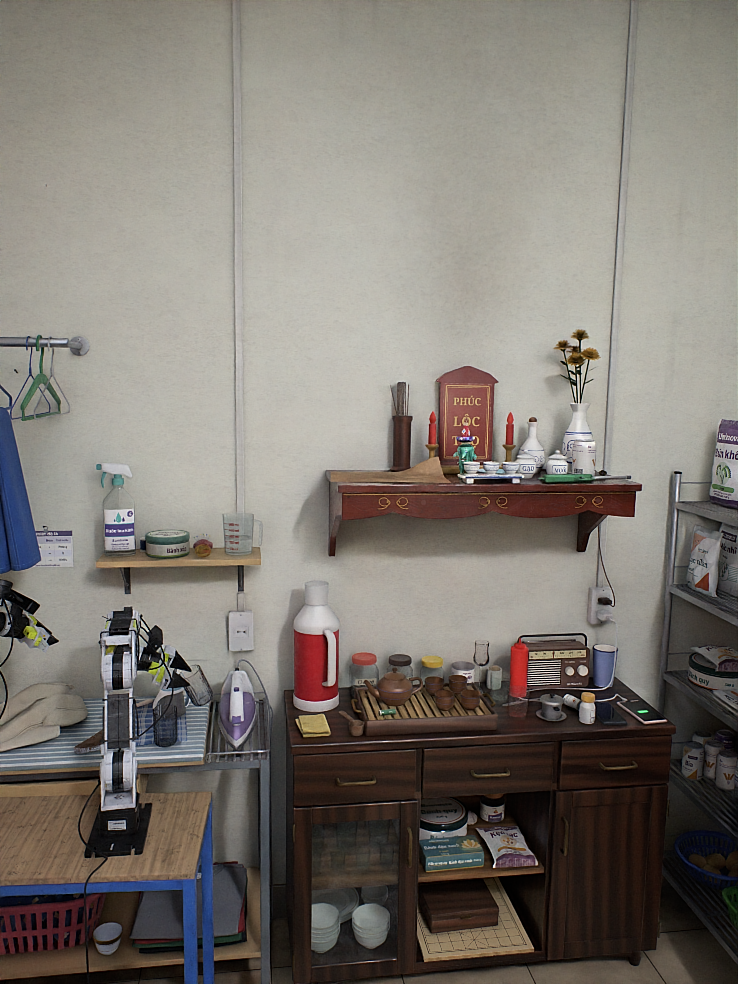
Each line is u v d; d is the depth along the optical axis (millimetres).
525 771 2360
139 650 2075
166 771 2189
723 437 2603
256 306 2463
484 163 2499
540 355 2615
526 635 2685
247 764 2220
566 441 2517
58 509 2466
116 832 1880
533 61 2475
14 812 1997
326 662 2454
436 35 2422
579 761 2381
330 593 2630
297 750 2244
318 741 2268
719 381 2718
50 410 2420
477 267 2543
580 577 2750
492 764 2342
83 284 2381
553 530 2711
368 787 2296
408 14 2402
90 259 2374
